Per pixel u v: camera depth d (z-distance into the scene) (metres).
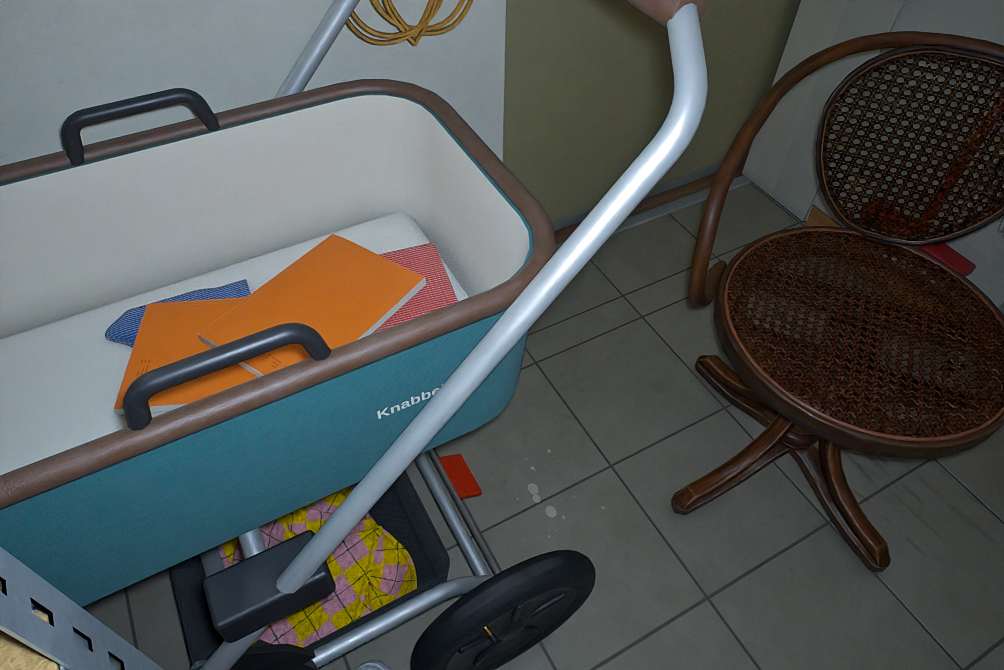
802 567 1.245
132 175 0.734
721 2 1.561
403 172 0.873
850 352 1.095
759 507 1.321
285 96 0.777
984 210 1.083
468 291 0.860
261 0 0.815
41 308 0.780
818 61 1.045
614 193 0.485
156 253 0.806
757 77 1.807
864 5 1.507
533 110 1.505
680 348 1.580
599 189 1.802
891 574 1.239
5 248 0.719
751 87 1.823
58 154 0.696
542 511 1.308
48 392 0.715
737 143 0.946
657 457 1.389
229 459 0.564
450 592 0.966
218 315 0.768
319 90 0.787
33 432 0.683
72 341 0.760
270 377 0.517
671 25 0.484
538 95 1.483
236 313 0.754
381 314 0.757
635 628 1.169
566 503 1.319
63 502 0.501
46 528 0.513
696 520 1.301
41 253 0.740
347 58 0.918
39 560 0.537
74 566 0.565
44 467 0.463
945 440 0.929
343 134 0.826
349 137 0.832
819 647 1.154
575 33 1.419
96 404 0.706
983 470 1.383
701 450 1.402
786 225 1.873
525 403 1.471
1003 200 1.063
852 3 1.530
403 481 1.113
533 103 1.492
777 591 1.215
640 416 1.454
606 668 1.127
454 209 0.812
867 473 1.374
